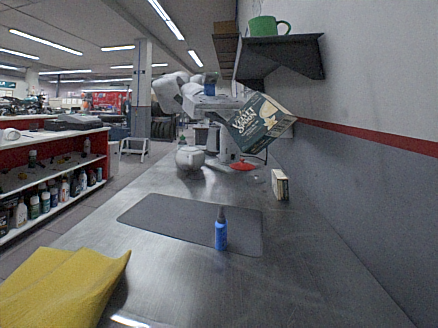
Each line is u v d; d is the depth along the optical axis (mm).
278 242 375
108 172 2438
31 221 1337
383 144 283
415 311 201
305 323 211
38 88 11649
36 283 257
